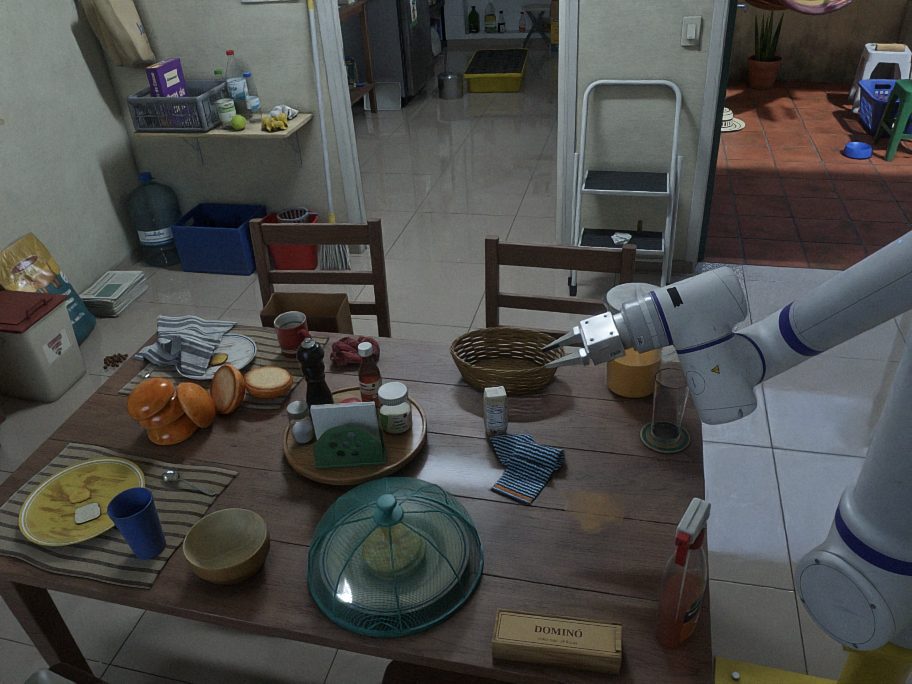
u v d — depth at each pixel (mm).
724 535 2215
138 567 1291
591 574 1224
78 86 3529
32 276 3241
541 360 1718
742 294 1202
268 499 1418
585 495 1375
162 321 1989
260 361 1816
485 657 1109
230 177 3902
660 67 3086
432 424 1576
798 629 1931
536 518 1336
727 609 1999
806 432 2571
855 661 1357
